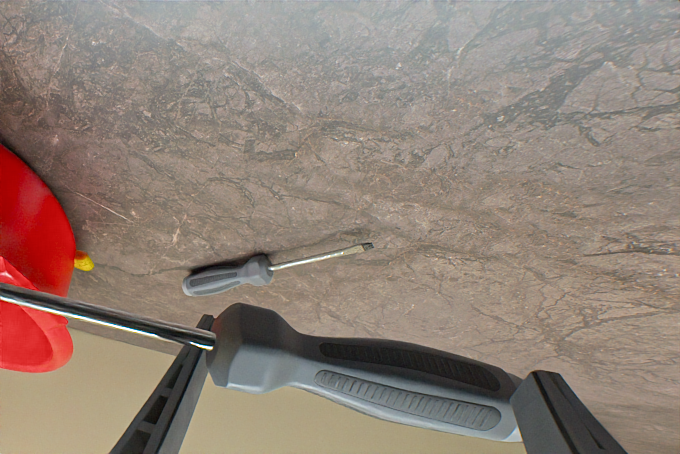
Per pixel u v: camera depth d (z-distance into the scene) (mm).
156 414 128
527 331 352
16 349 566
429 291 357
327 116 264
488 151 238
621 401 389
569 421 91
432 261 327
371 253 348
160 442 114
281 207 347
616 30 181
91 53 291
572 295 304
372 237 333
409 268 344
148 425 119
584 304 307
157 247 460
